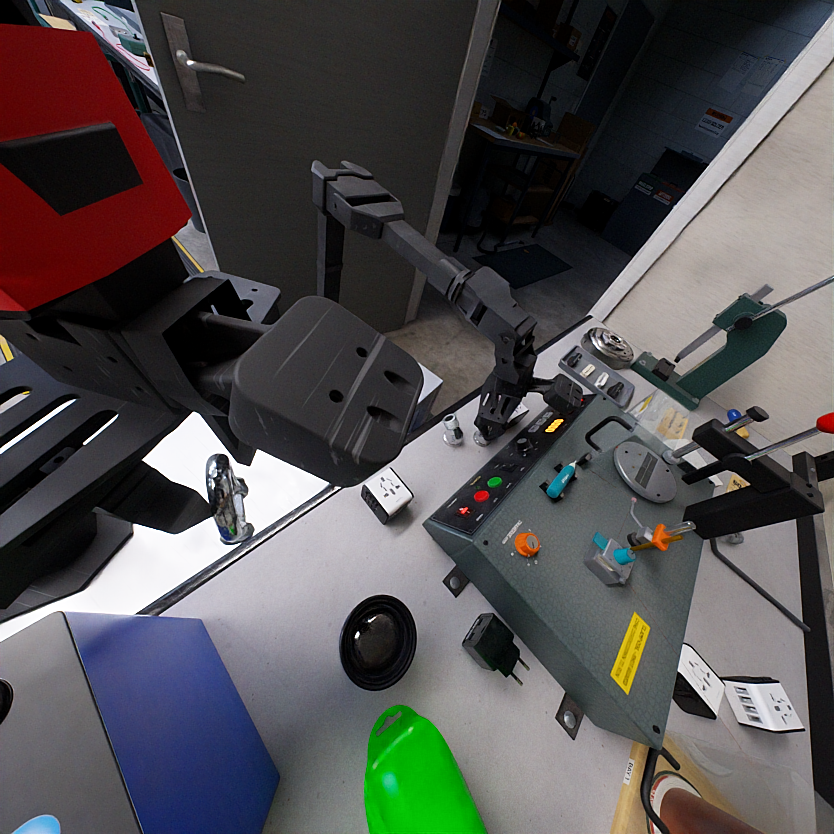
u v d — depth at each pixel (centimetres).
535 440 51.5
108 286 6.8
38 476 9.9
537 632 33.7
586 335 88.1
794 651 48.2
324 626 33.7
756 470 36.3
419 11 86.7
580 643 31.2
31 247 5.5
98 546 43.7
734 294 84.7
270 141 88.1
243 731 25.2
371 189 41.3
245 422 7.2
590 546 38.2
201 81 72.4
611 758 33.8
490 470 47.9
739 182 75.1
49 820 11.8
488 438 52.3
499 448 56.5
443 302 230.8
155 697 17.7
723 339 90.7
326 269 51.6
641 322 103.2
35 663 14.0
